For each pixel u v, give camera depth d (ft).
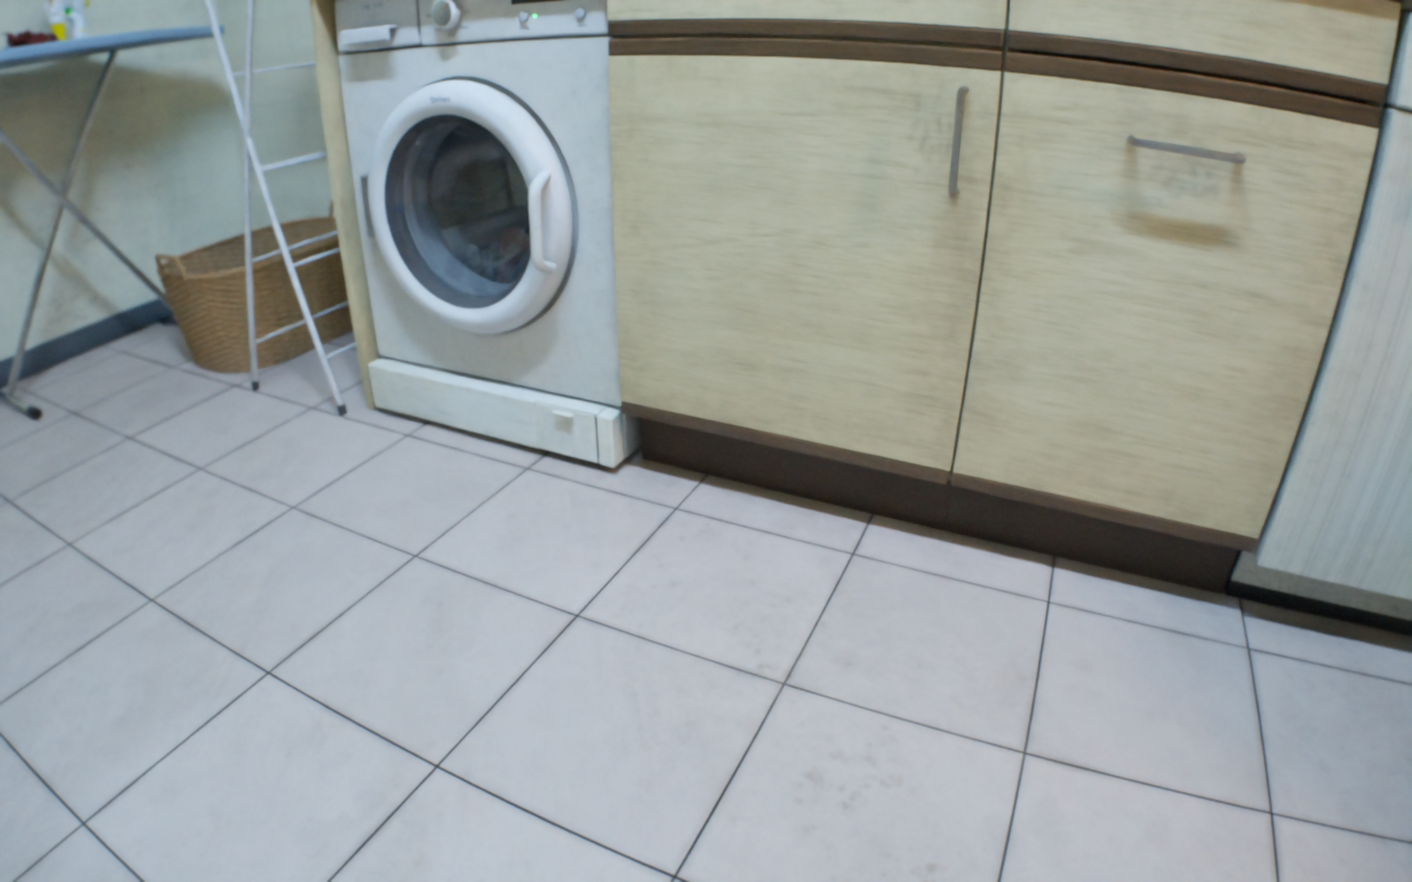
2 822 2.296
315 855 2.381
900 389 3.653
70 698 2.894
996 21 2.797
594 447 4.601
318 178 7.361
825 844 2.485
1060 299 3.152
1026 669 3.184
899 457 3.802
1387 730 2.660
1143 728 2.842
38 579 3.605
